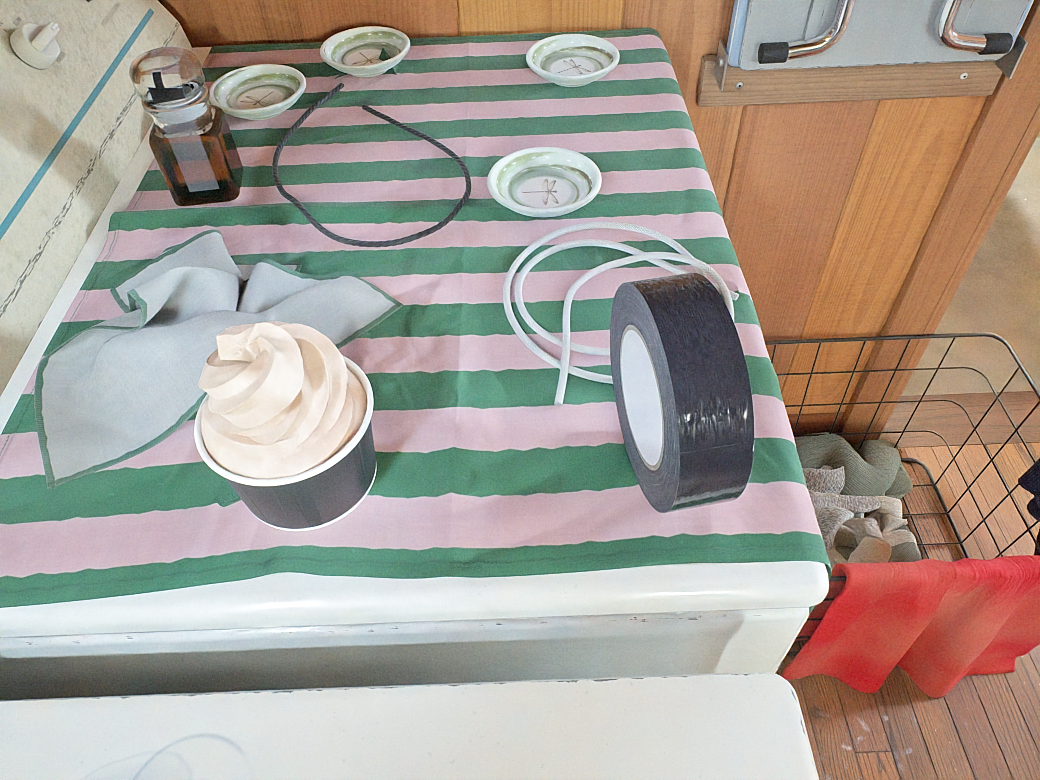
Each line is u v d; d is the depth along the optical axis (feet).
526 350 1.807
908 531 4.494
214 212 2.144
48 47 2.165
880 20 2.951
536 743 1.232
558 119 2.483
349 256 2.058
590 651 1.567
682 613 1.474
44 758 1.239
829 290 4.247
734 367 1.216
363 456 1.455
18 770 1.228
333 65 2.623
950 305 6.165
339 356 1.401
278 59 2.818
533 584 1.416
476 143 2.402
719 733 1.233
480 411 1.687
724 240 2.050
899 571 3.391
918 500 4.977
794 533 1.461
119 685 1.637
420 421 1.674
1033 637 3.921
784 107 3.418
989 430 5.328
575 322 1.864
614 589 1.409
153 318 1.811
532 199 2.147
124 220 2.140
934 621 3.858
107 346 1.702
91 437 1.663
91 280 2.019
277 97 2.573
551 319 1.874
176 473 1.599
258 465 1.333
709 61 3.188
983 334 4.411
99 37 2.447
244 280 1.998
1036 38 3.150
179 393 1.650
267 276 1.876
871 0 2.894
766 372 1.728
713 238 2.053
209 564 1.459
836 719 4.099
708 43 3.195
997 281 6.336
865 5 2.907
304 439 1.328
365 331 1.857
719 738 1.228
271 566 1.440
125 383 1.693
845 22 2.861
